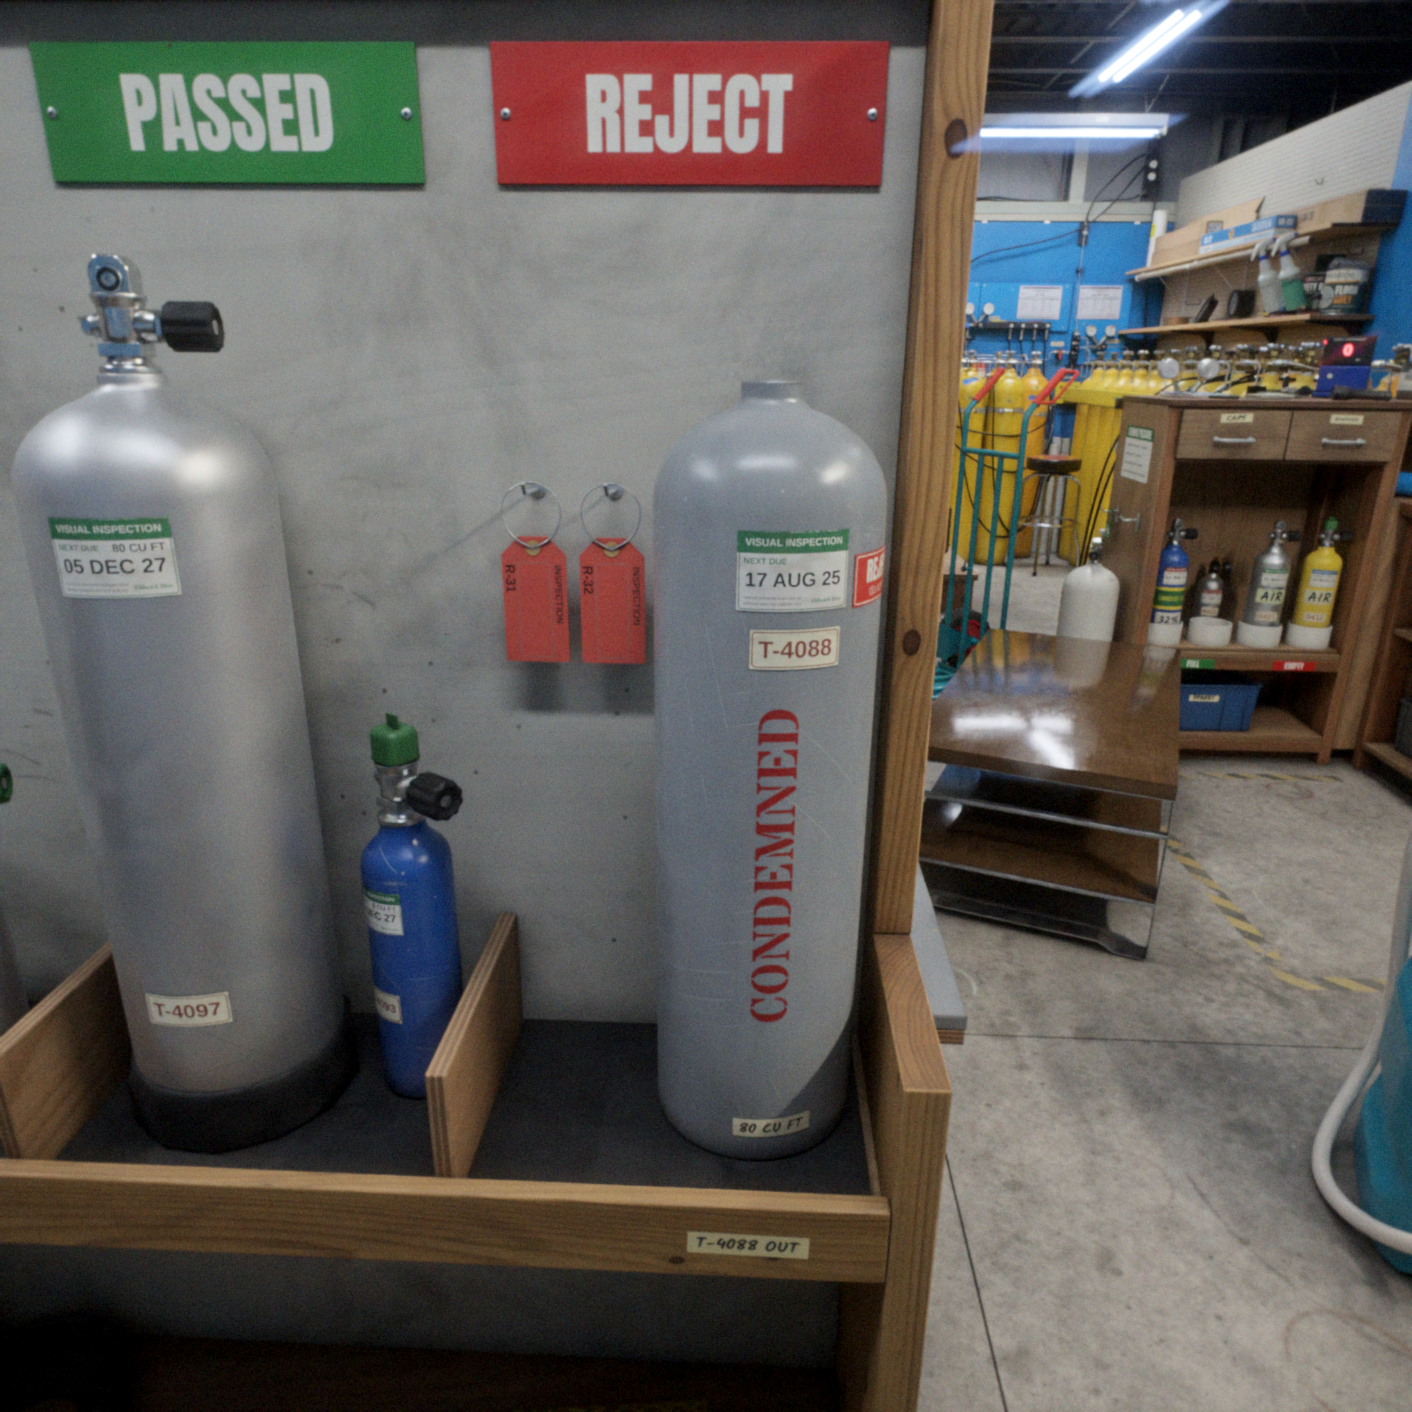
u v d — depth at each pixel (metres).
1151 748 2.350
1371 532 3.180
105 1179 0.829
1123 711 2.599
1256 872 2.703
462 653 0.949
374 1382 1.210
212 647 0.769
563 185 0.813
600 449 0.881
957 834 2.538
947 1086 0.767
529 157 0.804
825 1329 1.212
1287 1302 1.461
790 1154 0.893
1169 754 2.315
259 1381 1.209
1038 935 2.393
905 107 0.784
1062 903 2.536
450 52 0.786
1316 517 3.483
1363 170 4.514
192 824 0.799
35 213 0.838
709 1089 0.874
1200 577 3.635
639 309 0.842
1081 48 5.593
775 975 0.825
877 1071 0.912
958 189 0.755
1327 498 3.439
